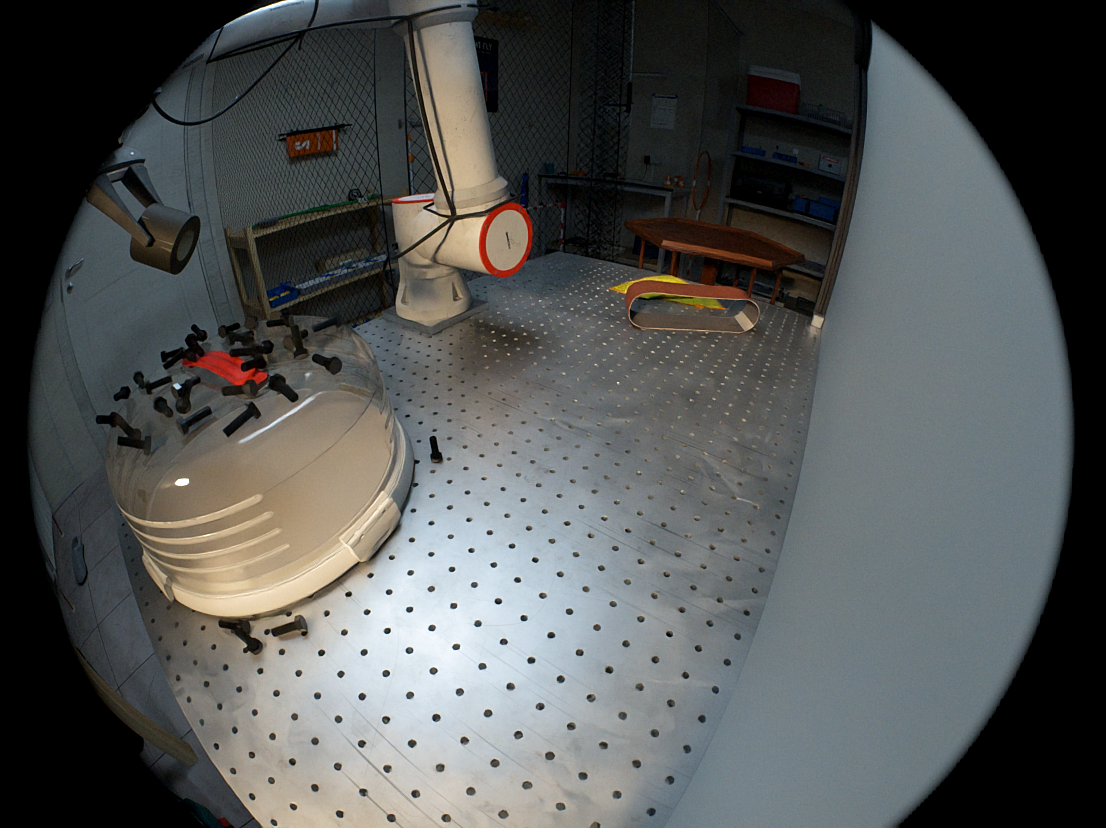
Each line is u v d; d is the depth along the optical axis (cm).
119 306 113.6
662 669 27.5
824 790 7.2
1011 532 5.1
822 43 164.3
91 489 118.7
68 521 100.6
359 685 25.3
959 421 9.7
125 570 94.3
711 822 12.8
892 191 27.6
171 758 51.1
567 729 24.0
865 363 28.0
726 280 300.3
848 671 10.9
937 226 14.4
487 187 52.5
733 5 181.4
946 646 6.1
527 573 34.2
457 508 39.7
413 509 39.5
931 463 11.3
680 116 266.5
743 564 34.8
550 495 41.5
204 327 158.3
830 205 216.8
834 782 7.1
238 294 168.0
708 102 247.8
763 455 47.0
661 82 256.7
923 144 15.8
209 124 111.2
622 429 50.4
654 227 152.6
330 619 29.3
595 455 46.9
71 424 102.5
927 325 15.0
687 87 248.8
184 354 32.0
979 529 6.7
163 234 20.1
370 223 214.4
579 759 22.3
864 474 19.5
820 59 175.6
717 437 49.6
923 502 10.9
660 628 30.2
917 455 12.8
